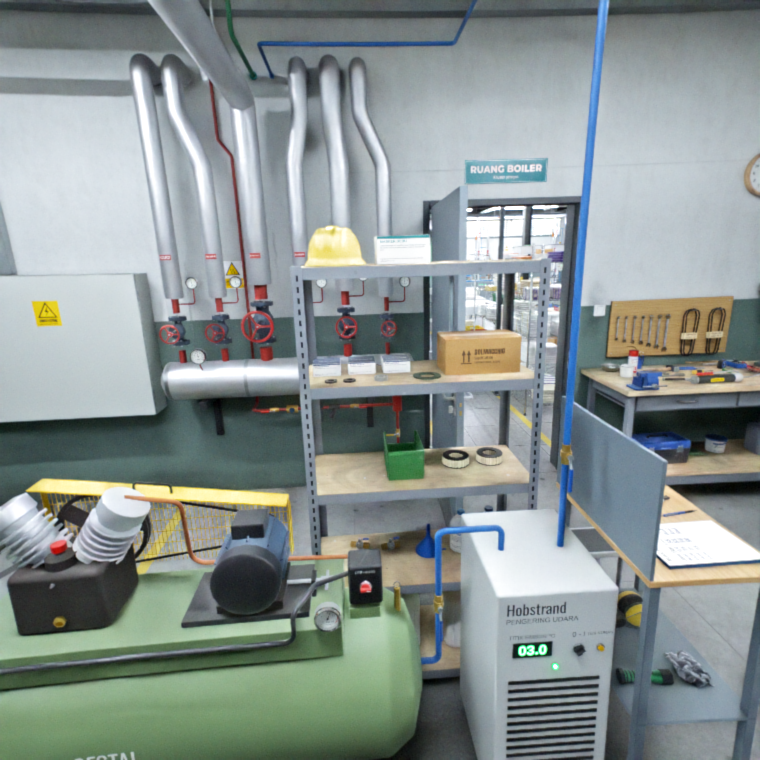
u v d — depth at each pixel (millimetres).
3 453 3756
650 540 1311
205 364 3399
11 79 3156
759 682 1454
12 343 3345
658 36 3350
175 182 3362
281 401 3805
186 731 1416
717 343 3903
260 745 1434
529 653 1453
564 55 3335
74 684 1442
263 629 1451
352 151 3388
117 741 1404
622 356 3877
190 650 1409
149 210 3395
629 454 1387
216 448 3866
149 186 3095
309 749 1454
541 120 3425
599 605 1431
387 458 1926
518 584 1444
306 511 3607
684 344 3822
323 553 2205
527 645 1445
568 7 3179
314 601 1558
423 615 2404
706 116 3499
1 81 3155
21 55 3128
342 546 2253
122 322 3358
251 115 3031
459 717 1994
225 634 1438
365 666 1478
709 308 3825
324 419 3868
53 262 3439
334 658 1488
